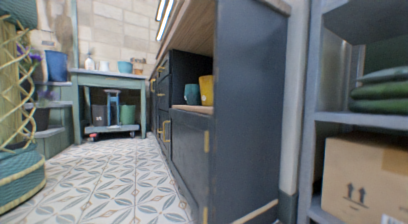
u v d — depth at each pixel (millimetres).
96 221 527
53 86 1419
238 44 386
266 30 440
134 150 1304
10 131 668
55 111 1247
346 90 732
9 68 662
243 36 393
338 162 443
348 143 421
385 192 360
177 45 752
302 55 493
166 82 866
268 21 441
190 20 522
